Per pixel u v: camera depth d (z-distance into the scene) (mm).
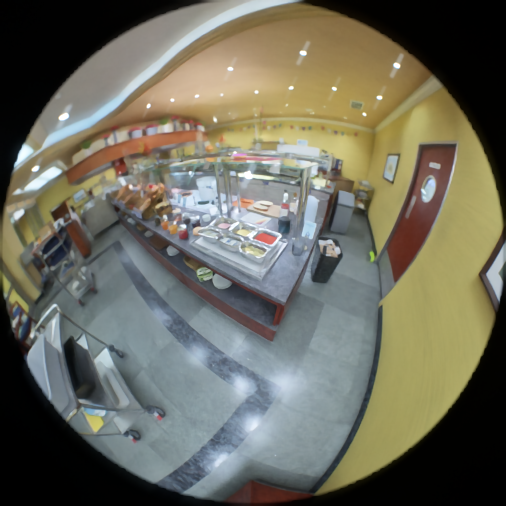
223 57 740
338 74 833
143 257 2226
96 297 1452
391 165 1784
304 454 345
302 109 3001
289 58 744
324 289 1714
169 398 745
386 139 1949
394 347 730
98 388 326
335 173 4296
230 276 820
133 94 1004
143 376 847
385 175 2147
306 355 1120
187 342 1222
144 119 2303
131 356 974
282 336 1296
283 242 1018
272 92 1999
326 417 608
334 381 869
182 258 1526
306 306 1549
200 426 586
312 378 935
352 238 2599
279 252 915
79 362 330
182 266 1430
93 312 1244
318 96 1836
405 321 757
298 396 820
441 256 514
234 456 373
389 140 1770
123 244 2570
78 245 1899
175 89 1354
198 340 1252
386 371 639
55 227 859
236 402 804
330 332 1272
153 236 1904
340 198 2364
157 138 2743
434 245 625
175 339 1230
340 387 808
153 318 1384
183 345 1192
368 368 871
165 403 695
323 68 805
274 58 783
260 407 768
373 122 2225
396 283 1162
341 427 484
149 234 1879
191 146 7670
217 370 1031
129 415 386
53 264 788
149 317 1386
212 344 1231
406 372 422
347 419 531
